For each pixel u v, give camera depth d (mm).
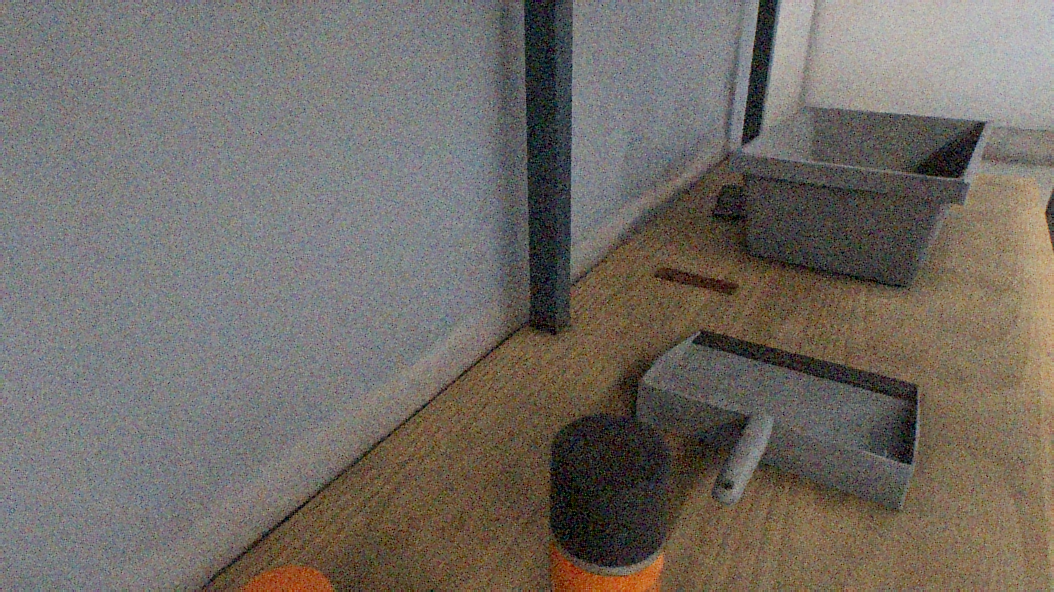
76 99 387
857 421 651
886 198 866
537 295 830
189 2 431
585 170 986
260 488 576
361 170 595
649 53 1093
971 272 949
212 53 452
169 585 518
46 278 395
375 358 670
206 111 457
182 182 454
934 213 839
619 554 327
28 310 390
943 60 2035
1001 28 1927
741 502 566
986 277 932
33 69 366
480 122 733
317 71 530
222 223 487
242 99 479
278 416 576
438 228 711
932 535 525
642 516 320
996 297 878
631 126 1097
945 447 617
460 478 607
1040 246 1021
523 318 922
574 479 320
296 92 517
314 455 625
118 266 429
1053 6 1846
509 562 519
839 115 1197
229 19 457
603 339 822
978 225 1109
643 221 1246
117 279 431
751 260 1019
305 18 509
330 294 596
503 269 846
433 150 675
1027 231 1076
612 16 949
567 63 710
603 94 981
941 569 496
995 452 608
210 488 531
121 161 416
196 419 505
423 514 569
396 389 711
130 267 436
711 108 1454
